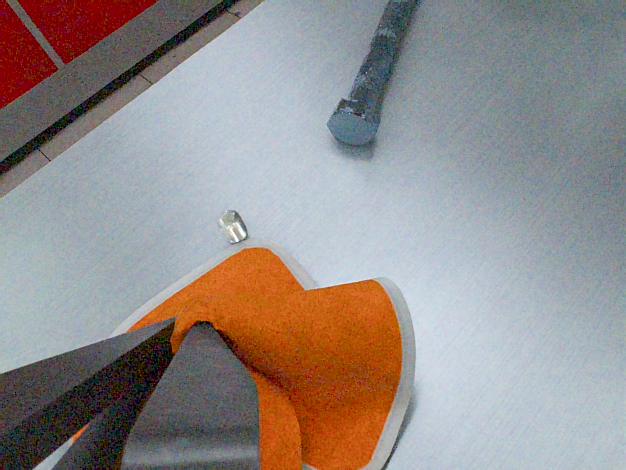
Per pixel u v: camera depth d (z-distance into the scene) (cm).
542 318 18.2
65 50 150.7
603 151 21.7
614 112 22.8
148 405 7.9
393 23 26.3
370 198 22.4
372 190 22.6
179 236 23.0
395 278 20.0
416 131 24.1
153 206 24.3
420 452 16.5
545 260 19.4
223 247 22.3
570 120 22.9
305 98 26.7
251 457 6.6
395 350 15.0
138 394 11.8
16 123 151.6
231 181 24.3
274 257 21.2
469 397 17.1
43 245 24.1
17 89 146.5
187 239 22.8
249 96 27.5
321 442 16.7
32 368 9.5
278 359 13.7
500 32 27.0
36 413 7.7
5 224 25.3
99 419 11.2
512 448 16.1
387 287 15.3
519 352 17.7
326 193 23.0
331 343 14.0
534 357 17.5
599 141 22.0
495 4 28.3
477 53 26.4
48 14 141.6
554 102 23.7
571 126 22.7
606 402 16.4
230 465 6.5
